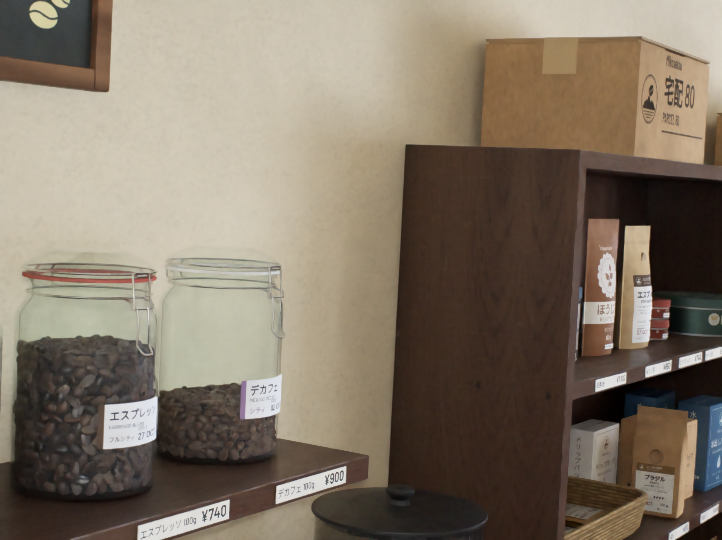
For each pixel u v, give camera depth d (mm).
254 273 1175
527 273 1585
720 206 2341
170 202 1304
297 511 1538
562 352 1562
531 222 1581
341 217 1569
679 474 2001
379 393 1676
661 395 2290
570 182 1550
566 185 1553
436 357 1660
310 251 1519
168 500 1038
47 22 1133
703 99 1950
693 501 2131
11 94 1119
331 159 1541
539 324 1578
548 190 1567
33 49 1122
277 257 1465
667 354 1920
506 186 1598
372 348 1653
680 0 2512
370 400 1658
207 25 1331
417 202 1670
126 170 1247
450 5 1754
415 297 1675
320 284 1542
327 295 1556
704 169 1944
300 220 1497
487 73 1811
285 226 1473
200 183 1341
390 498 1430
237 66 1378
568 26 2082
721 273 2343
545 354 1575
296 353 1511
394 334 1696
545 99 1766
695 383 2375
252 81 1401
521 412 1595
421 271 1669
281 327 1195
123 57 1231
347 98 1560
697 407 2210
